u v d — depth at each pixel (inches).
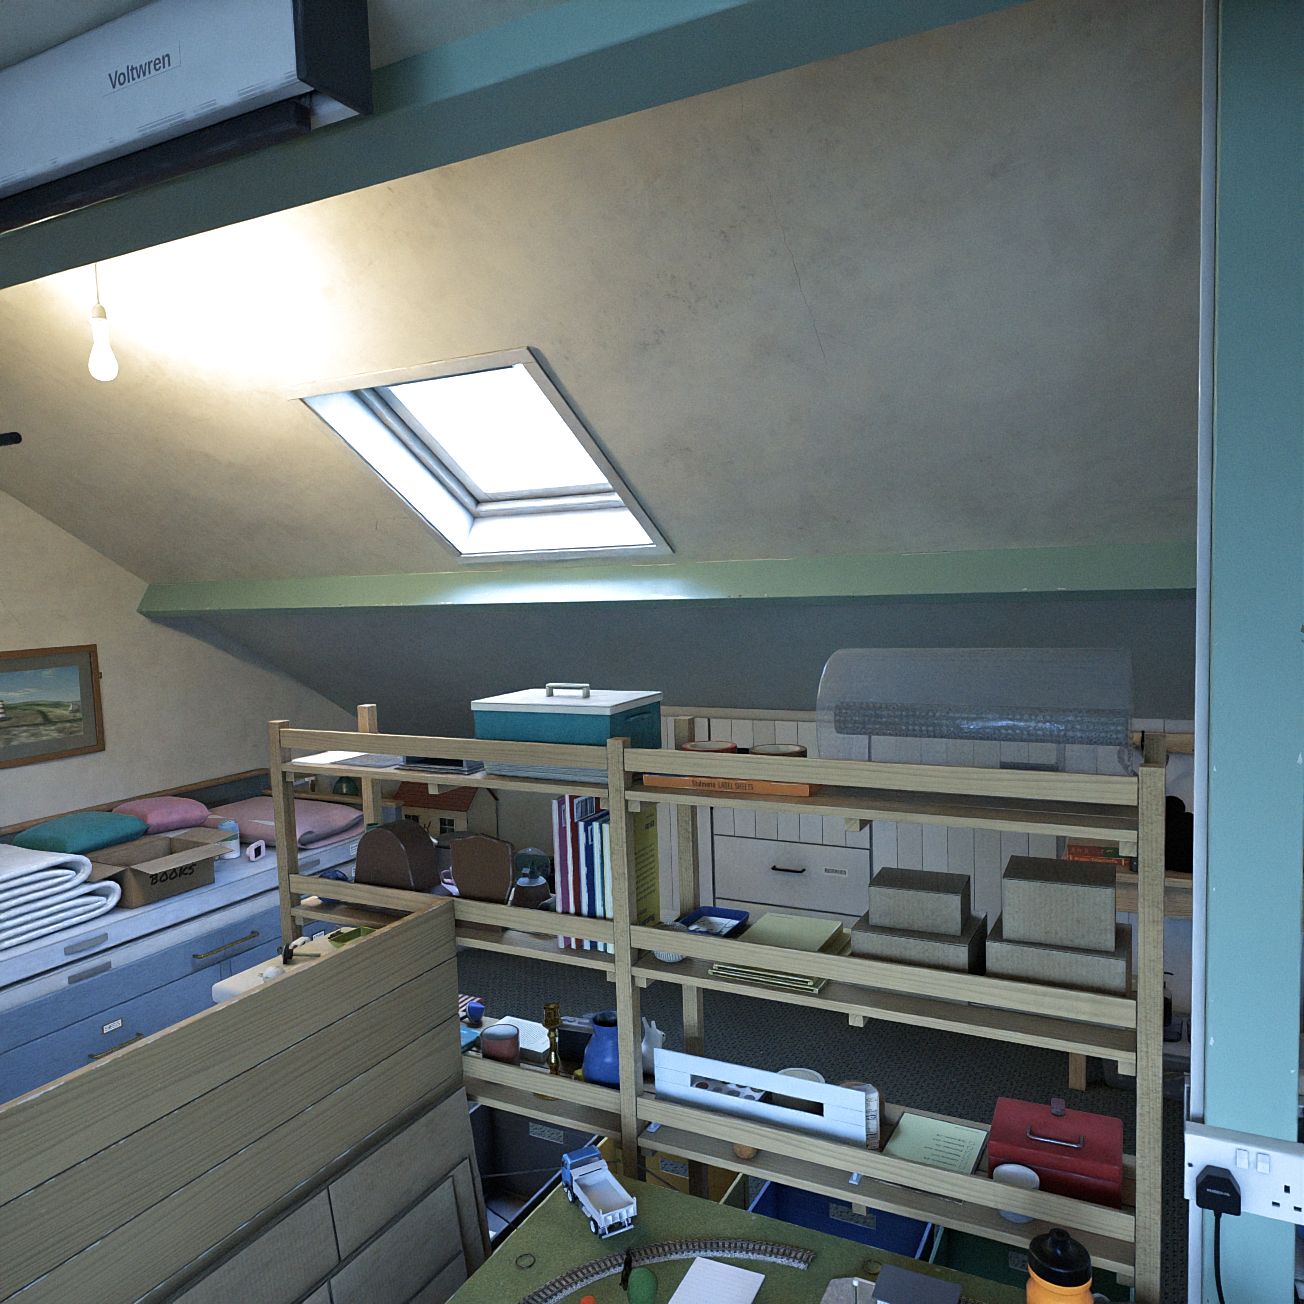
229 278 97.83
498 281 90.05
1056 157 67.74
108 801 170.36
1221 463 47.26
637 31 32.10
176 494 142.58
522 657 168.92
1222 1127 49.80
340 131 38.17
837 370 90.71
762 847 166.91
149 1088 54.17
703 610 138.87
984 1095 127.37
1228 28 45.59
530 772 74.76
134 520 153.73
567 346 95.86
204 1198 57.33
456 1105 73.57
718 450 105.33
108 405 124.59
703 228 79.66
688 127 71.86
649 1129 71.92
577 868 73.96
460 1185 72.34
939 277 78.88
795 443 101.45
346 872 173.43
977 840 150.49
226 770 191.59
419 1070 73.71
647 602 128.30
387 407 123.86
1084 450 93.00
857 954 65.12
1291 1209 47.43
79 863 134.83
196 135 32.60
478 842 78.83
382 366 105.09
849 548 116.66
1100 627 120.07
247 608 161.60
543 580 136.91
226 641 191.33
